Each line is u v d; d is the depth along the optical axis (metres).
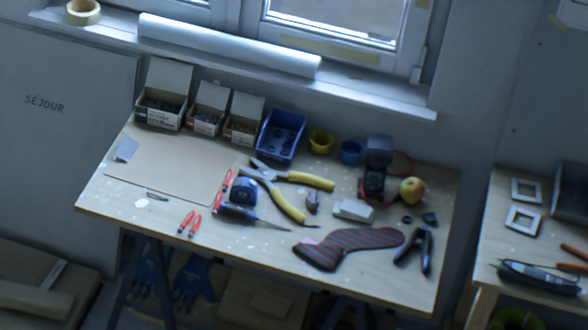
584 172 2.642
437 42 2.836
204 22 3.112
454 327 3.024
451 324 3.051
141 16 3.095
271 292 3.181
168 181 2.860
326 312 3.078
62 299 3.276
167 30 3.057
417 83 2.901
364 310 2.632
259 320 3.090
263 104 3.001
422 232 2.676
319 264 2.589
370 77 2.956
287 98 3.028
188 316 3.128
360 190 2.811
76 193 3.435
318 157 2.941
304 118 2.985
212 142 2.998
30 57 3.298
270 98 3.054
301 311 3.116
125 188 2.841
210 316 3.128
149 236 2.747
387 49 2.905
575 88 2.540
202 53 3.054
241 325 3.097
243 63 3.013
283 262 2.612
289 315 3.104
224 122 3.072
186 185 2.846
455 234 3.033
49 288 3.381
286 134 3.019
